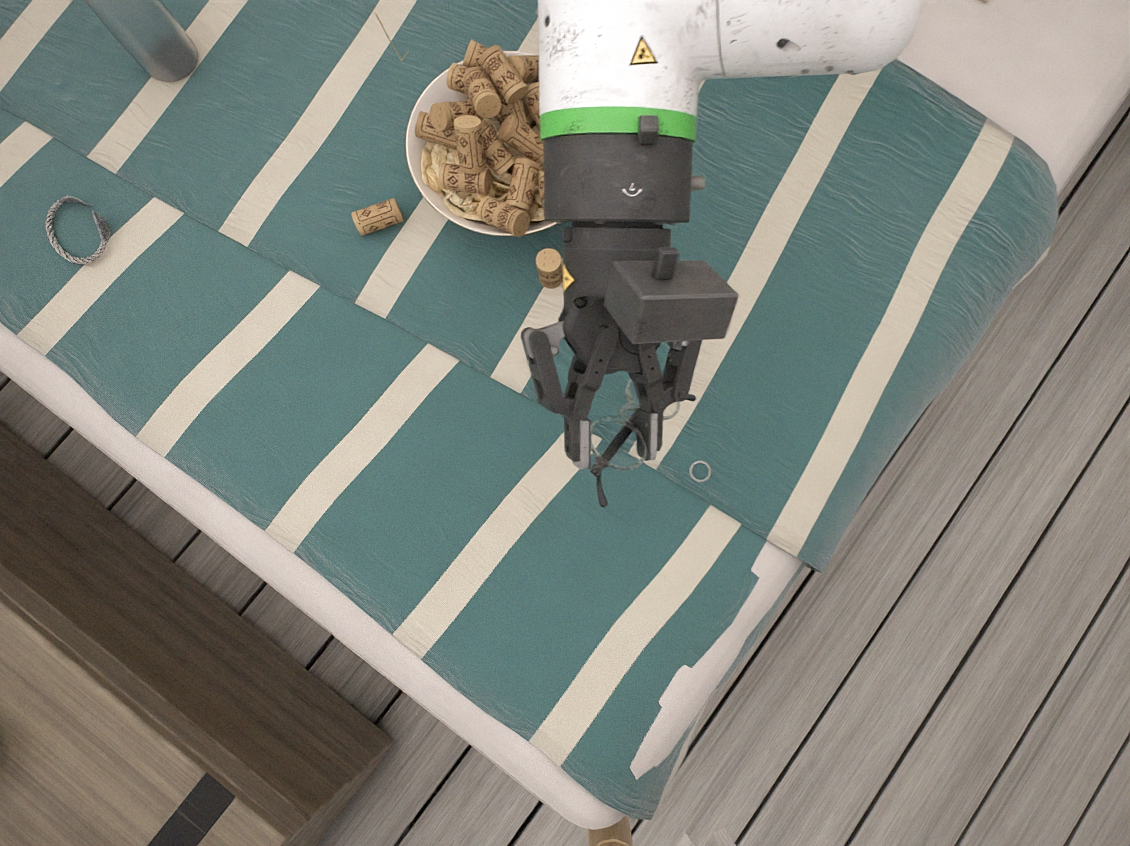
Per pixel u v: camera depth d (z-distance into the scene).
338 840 1.166
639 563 0.699
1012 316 1.344
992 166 0.766
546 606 0.689
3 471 1.075
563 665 0.680
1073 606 1.258
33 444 1.260
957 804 1.198
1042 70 0.802
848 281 0.748
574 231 0.484
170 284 0.733
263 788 0.805
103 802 0.752
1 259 0.732
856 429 0.719
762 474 0.712
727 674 0.724
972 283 0.757
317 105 0.768
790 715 1.215
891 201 0.765
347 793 1.014
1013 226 0.760
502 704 0.674
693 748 1.204
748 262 0.750
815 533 0.712
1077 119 0.794
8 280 0.729
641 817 0.681
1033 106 0.794
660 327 0.430
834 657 1.233
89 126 0.757
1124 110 1.422
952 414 1.310
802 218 0.760
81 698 0.768
